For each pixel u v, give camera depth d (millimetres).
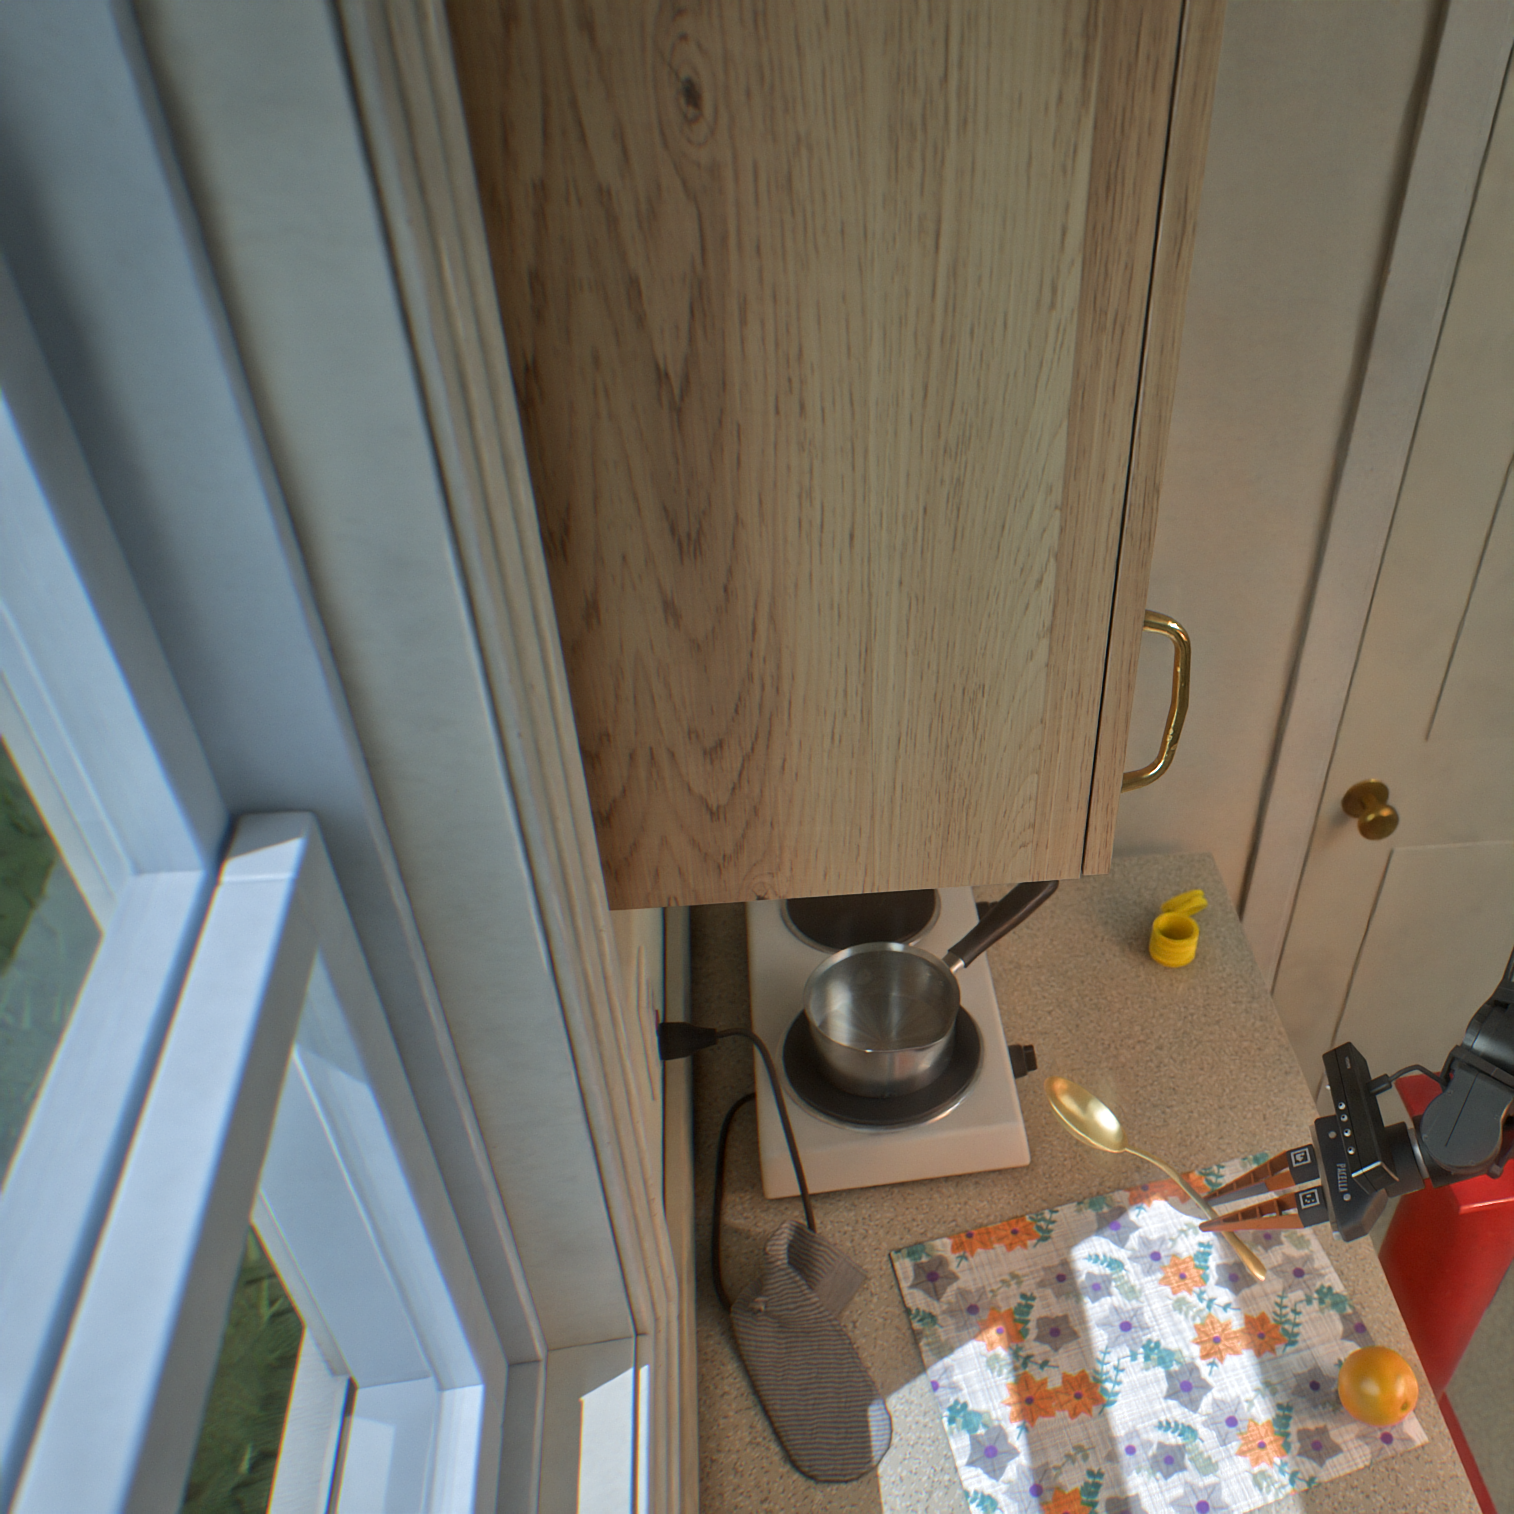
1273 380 1391
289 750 555
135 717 492
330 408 489
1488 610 1659
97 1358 398
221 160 433
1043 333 665
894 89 580
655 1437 891
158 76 416
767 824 813
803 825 821
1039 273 646
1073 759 843
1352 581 1566
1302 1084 1491
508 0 525
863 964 1336
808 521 696
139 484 475
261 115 428
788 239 607
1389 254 1328
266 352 472
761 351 635
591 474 651
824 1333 1185
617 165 571
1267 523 1500
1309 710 1676
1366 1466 1185
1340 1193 1100
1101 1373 1207
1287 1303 1288
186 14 408
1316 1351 1256
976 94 589
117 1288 414
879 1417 1145
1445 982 2126
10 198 414
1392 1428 1213
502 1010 692
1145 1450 1163
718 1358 1165
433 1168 717
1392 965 2063
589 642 707
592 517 665
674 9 541
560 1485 829
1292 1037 2120
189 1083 468
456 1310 748
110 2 392
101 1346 401
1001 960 1555
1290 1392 1222
